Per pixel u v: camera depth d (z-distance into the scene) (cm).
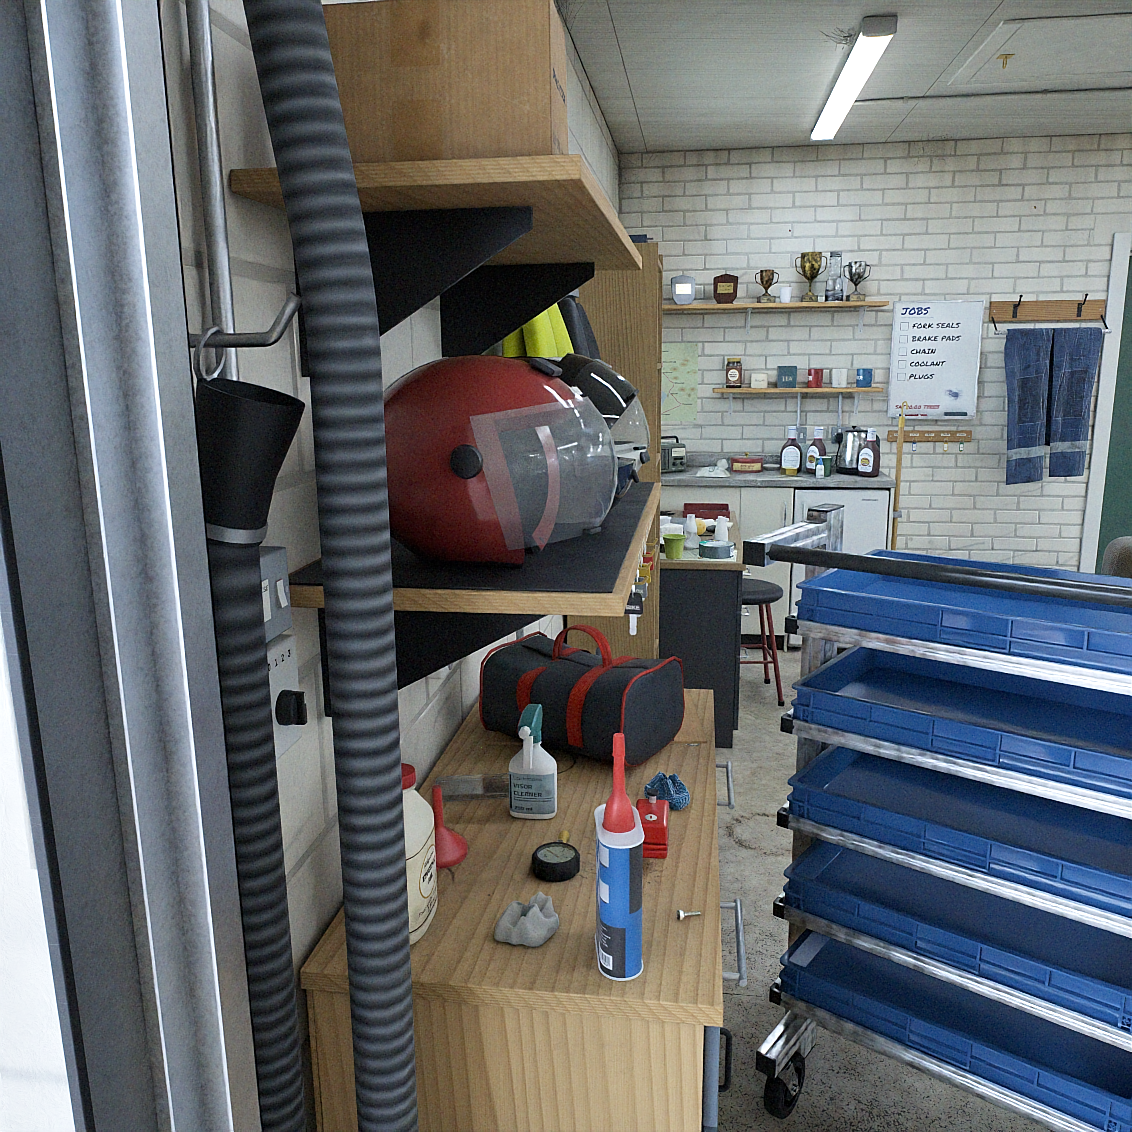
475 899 120.7
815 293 491.6
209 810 68.6
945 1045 159.7
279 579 93.8
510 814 143.3
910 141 470.3
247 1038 75.1
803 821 167.7
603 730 154.5
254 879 86.8
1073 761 138.6
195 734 66.4
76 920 69.0
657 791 134.7
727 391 489.1
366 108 89.3
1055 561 502.6
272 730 87.4
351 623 79.6
